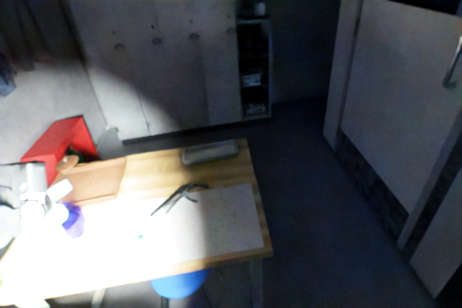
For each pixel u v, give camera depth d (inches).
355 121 73.27
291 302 52.94
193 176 42.06
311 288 54.76
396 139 56.52
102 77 88.89
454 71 40.77
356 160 75.11
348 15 70.37
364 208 69.90
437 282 49.19
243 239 31.87
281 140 98.49
